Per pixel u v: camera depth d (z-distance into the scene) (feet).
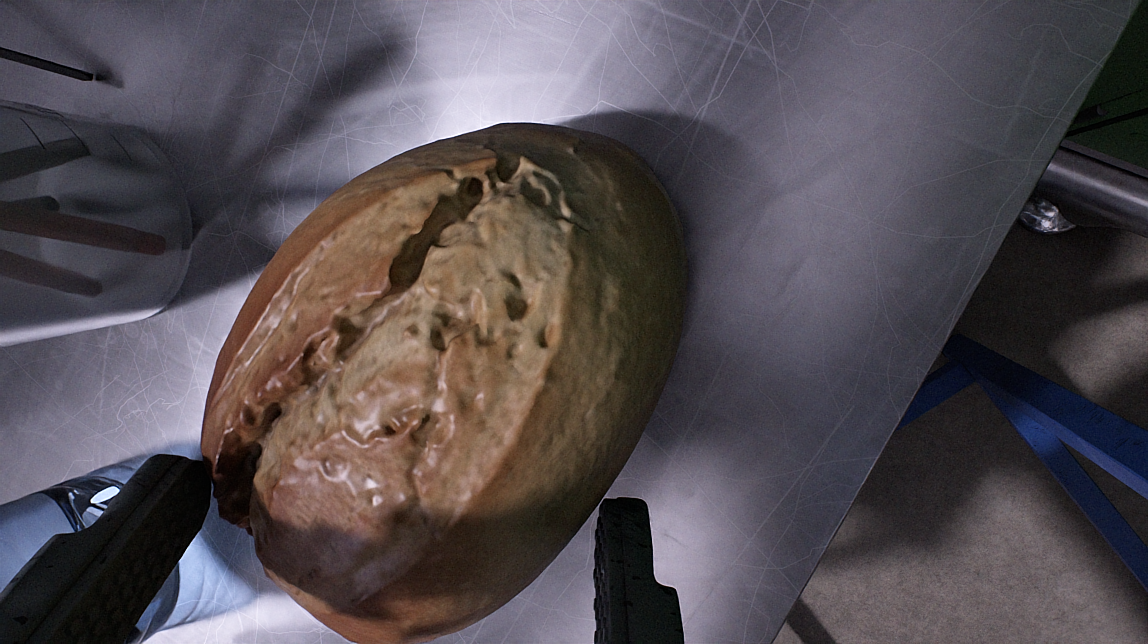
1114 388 3.149
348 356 0.412
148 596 0.441
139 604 0.436
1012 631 3.434
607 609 0.418
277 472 0.432
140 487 0.452
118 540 0.414
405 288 0.402
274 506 0.430
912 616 3.560
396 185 0.416
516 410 0.386
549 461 0.403
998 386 2.462
